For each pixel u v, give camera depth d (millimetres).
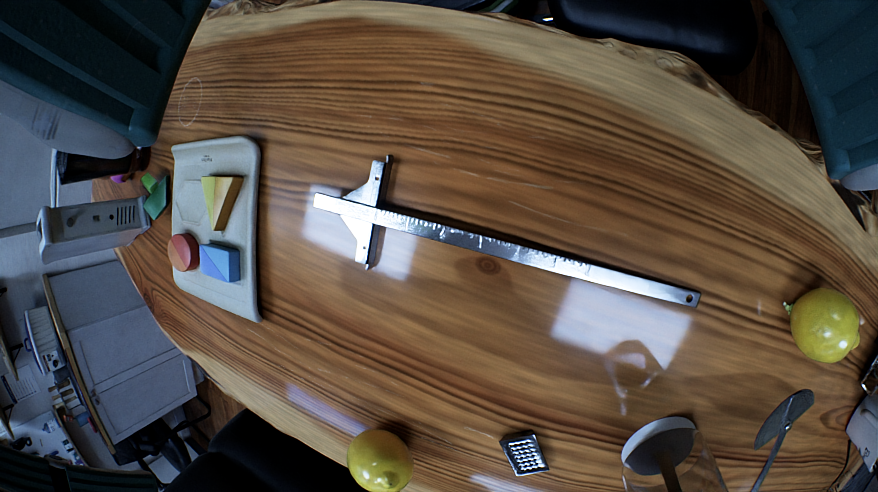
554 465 239
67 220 206
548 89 202
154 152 328
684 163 185
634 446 209
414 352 255
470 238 217
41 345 475
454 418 256
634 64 184
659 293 196
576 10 455
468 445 257
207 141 262
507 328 232
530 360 231
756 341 180
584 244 211
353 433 290
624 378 214
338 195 252
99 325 780
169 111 309
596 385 221
